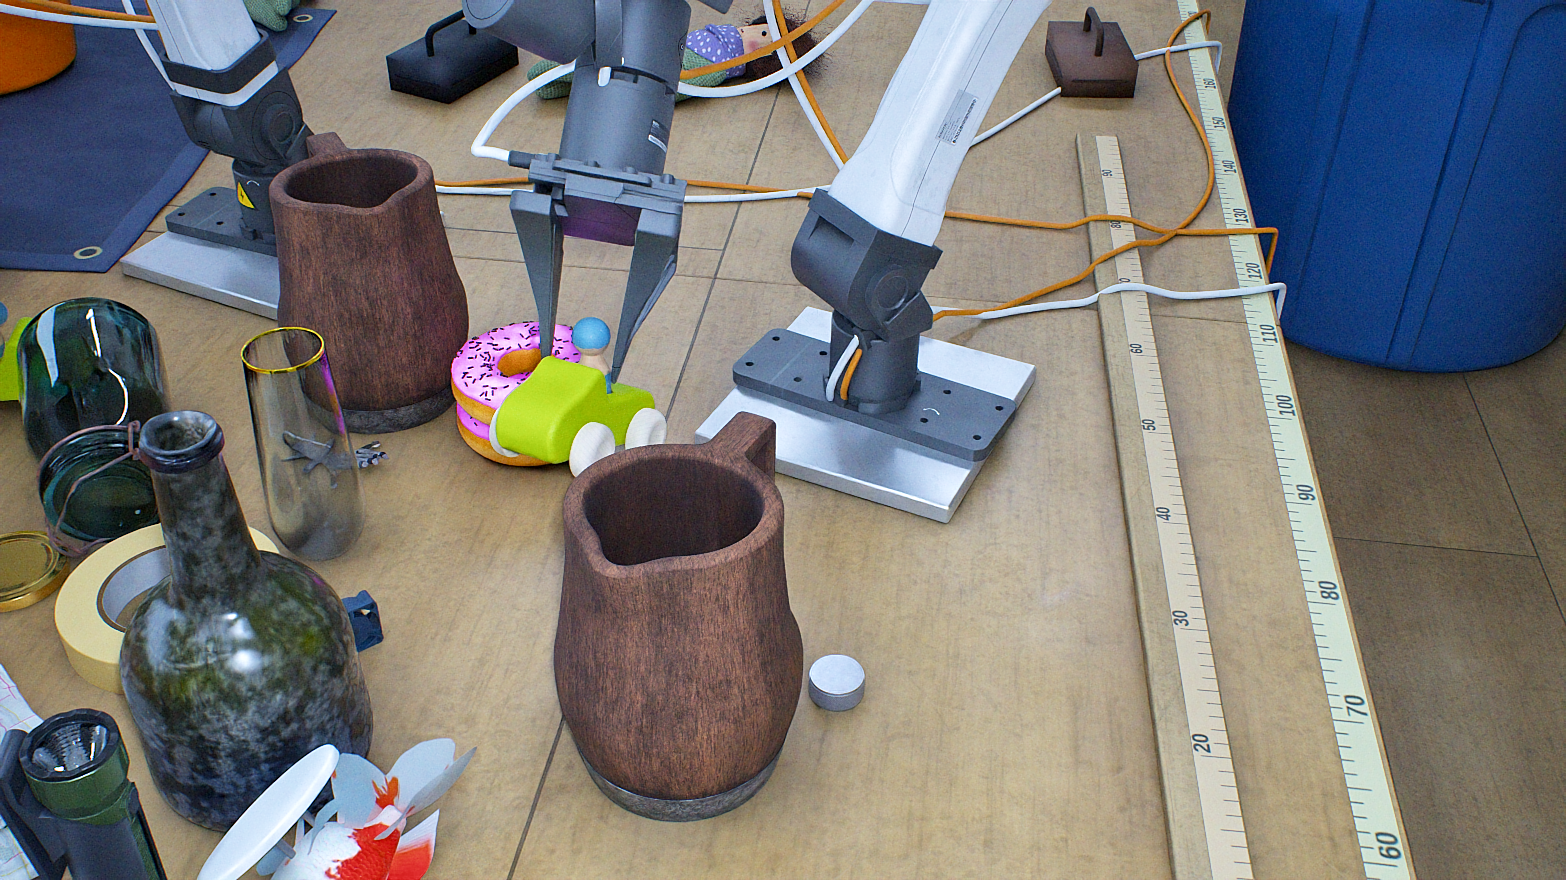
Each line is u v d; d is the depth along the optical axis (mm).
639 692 718
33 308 1187
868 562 955
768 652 736
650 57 789
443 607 916
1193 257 1280
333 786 755
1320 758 827
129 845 663
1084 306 1212
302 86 1543
